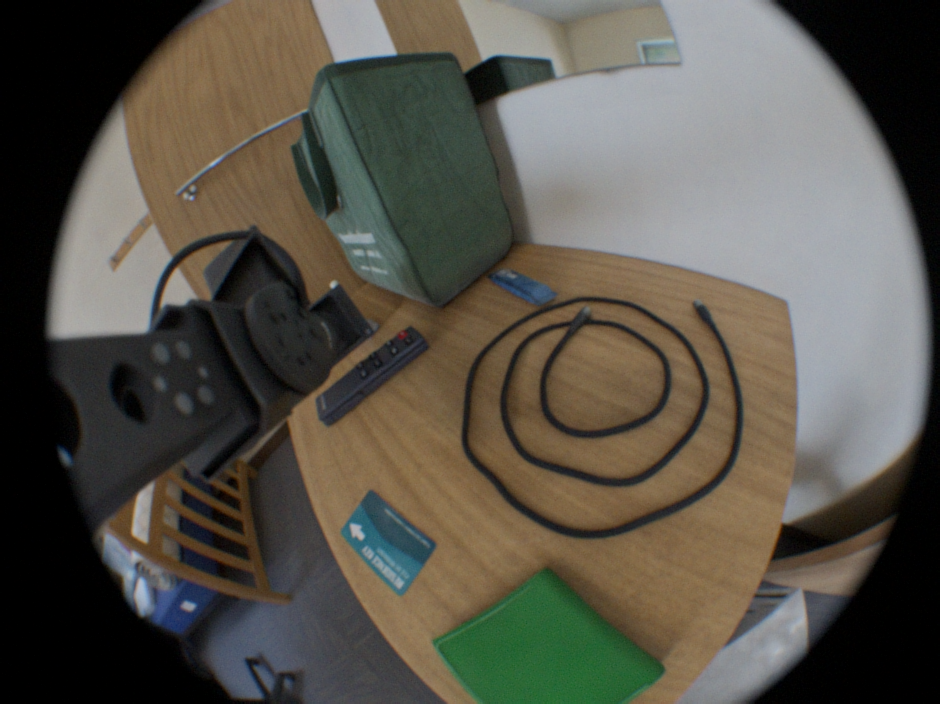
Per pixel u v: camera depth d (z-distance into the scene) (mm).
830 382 151
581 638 72
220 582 321
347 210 310
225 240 93
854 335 98
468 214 329
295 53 253
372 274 430
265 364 80
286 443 1330
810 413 196
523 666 66
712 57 80
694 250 258
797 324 181
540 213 398
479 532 151
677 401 171
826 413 165
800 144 71
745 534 82
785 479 87
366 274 459
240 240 113
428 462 203
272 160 381
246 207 383
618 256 342
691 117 152
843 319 111
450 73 218
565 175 318
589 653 63
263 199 407
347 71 144
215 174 287
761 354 160
